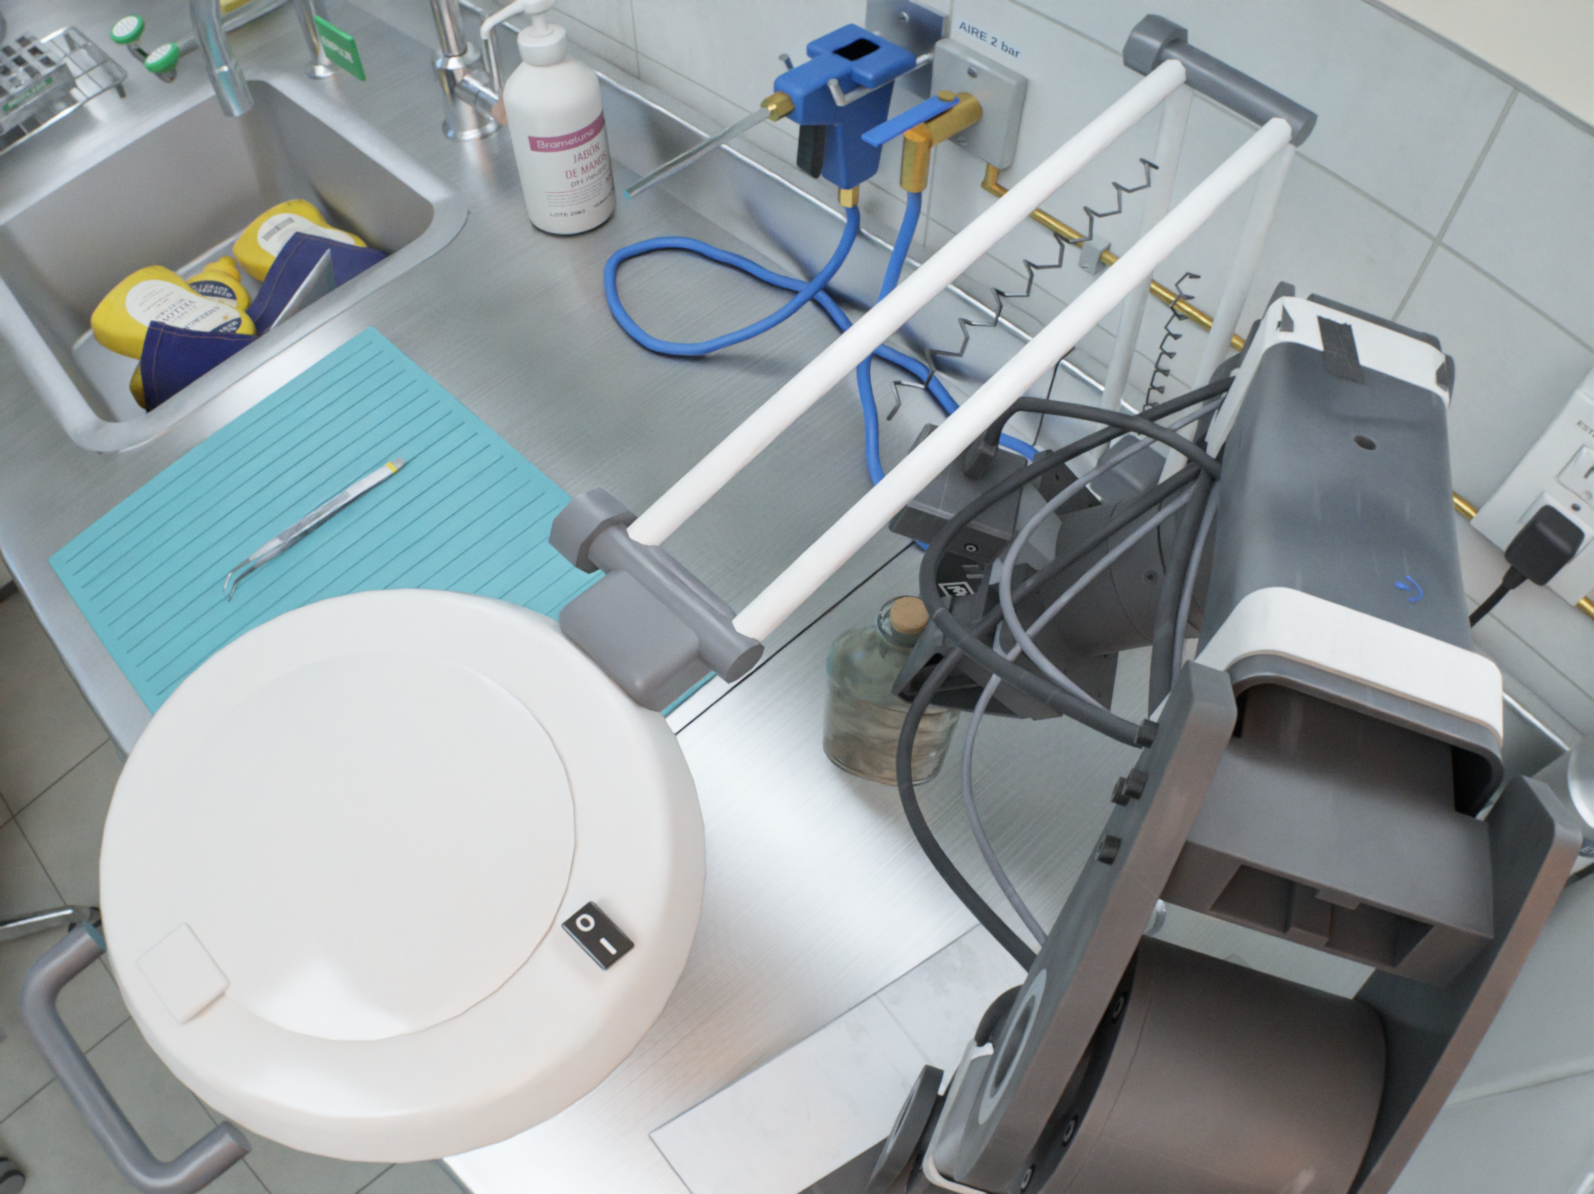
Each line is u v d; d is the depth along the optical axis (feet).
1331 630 0.728
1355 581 0.821
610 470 2.600
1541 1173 1.161
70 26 3.566
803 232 2.733
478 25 3.133
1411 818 0.686
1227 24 1.643
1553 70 0.503
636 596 1.159
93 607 2.416
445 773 1.057
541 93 2.579
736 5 2.474
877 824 2.204
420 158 3.161
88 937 1.029
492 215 3.025
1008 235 2.397
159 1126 4.495
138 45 2.981
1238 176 1.229
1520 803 0.653
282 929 0.981
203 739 1.089
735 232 2.951
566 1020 0.968
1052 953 0.792
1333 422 0.998
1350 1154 0.643
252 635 1.152
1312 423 0.992
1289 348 1.079
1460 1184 1.337
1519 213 1.482
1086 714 0.930
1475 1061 1.664
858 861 2.168
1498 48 0.520
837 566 1.160
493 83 2.920
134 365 3.538
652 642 1.135
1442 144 1.507
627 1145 1.907
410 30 3.466
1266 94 1.249
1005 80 2.035
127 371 3.526
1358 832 0.672
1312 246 1.833
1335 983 2.031
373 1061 0.942
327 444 2.629
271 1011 0.951
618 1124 1.925
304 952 0.971
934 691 1.439
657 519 1.194
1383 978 0.760
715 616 1.143
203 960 0.964
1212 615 0.884
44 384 2.762
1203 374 1.757
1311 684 0.693
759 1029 2.013
